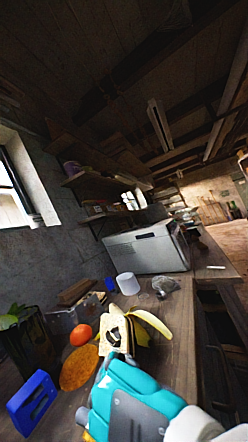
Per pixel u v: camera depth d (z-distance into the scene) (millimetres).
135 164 1960
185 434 71
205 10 811
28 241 570
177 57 1142
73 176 776
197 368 216
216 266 644
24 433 186
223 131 1864
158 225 669
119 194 1517
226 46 1159
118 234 785
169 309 357
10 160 808
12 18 734
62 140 789
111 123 1679
